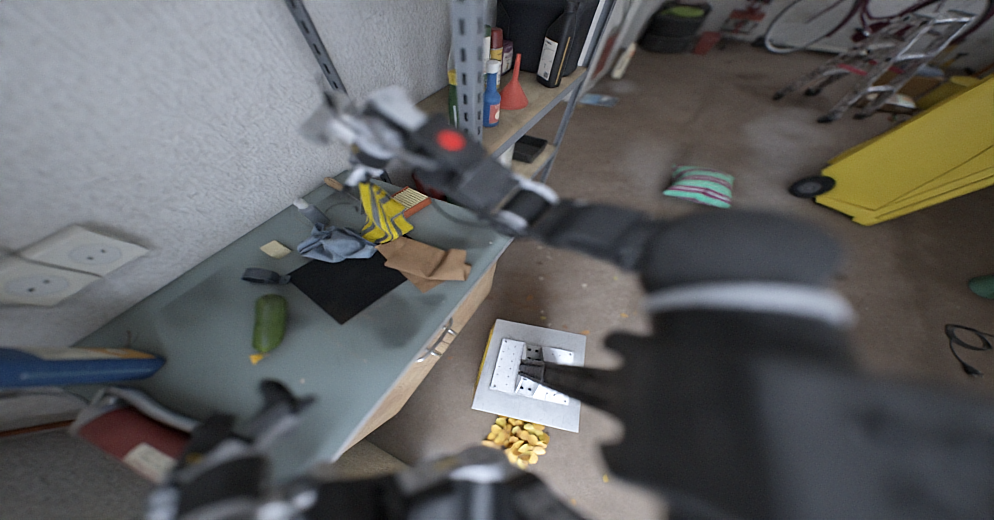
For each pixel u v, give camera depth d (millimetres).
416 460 1014
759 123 2382
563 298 1401
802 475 87
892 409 97
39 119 326
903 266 1518
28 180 343
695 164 2046
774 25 3356
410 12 646
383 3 582
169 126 420
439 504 207
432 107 811
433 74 826
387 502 212
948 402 99
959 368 1206
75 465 484
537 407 727
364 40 594
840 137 2258
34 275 370
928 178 1405
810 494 84
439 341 567
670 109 2521
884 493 84
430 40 743
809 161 2069
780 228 168
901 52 1926
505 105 795
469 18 354
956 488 85
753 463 97
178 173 461
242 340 476
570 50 847
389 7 598
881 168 1500
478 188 293
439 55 802
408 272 544
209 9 386
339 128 304
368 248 560
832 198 1723
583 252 273
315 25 503
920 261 1538
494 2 868
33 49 299
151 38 359
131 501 468
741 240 172
